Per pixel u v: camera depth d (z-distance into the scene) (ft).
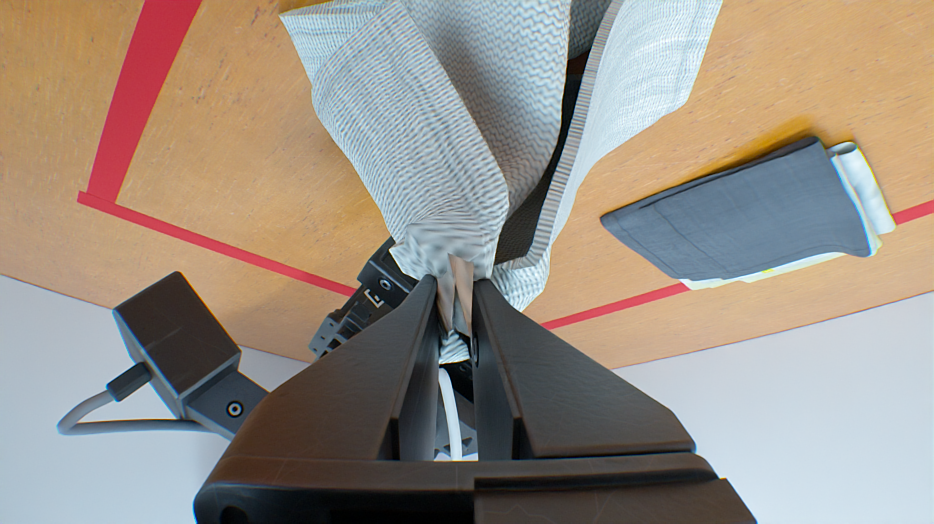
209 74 0.861
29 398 1.750
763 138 0.945
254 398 0.709
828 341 1.798
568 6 0.481
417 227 0.405
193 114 0.956
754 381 1.971
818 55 0.749
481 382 0.349
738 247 1.226
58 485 1.722
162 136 1.018
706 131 0.942
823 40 0.721
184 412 0.687
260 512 0.174
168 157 1.085
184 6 0.727
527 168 0.485
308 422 0.211
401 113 0.466
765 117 0.893
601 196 1.161
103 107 0.933
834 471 1.624
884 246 1.294
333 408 0.222
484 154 0.424
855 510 1.520
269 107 0.938
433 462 0.187
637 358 2.331
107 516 1.808
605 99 0.726
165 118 0.966
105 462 1.875
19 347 1.778
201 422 0.722
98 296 1.944
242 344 2.424
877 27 0.681
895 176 1.009
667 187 1.115
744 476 1.867
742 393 1.992
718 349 2.135
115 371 2.018
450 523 0.183
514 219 0.734
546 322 1.927
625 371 2.451
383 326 0.314
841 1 0.653
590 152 0.800
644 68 0.764
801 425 1.772
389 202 0.460
